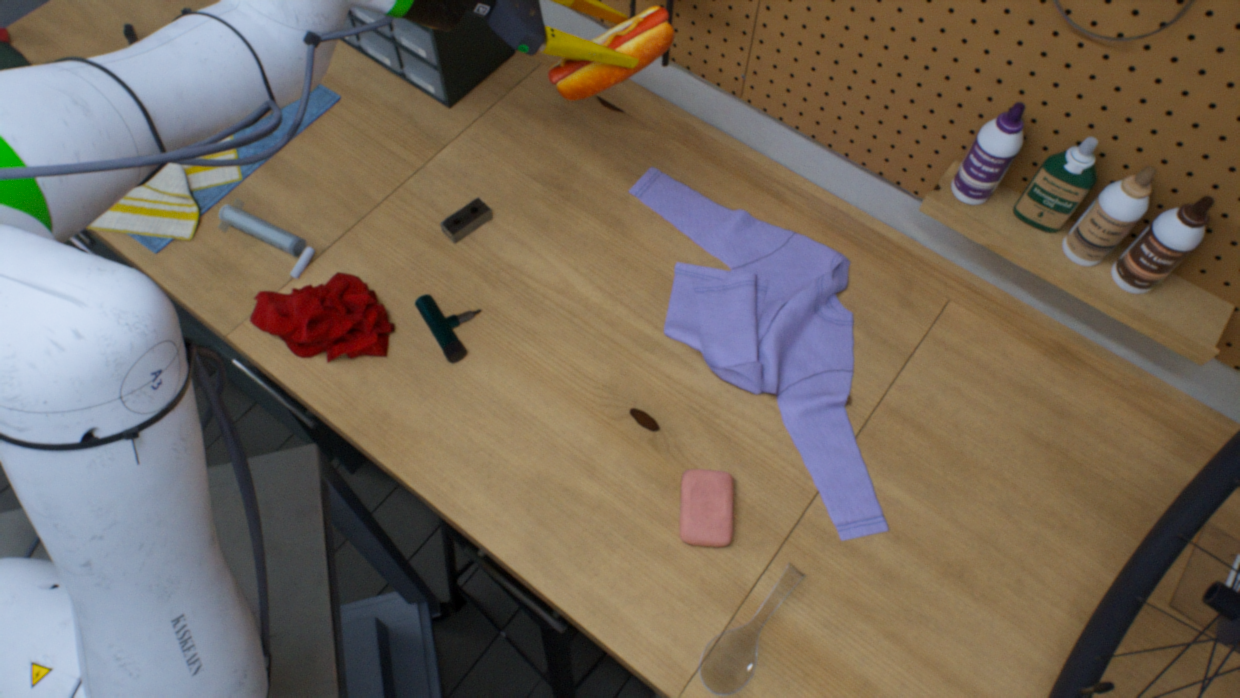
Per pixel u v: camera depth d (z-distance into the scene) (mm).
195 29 725
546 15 1340
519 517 1031
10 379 429
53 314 429
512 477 1056
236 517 1004
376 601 1672
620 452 1074
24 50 1397
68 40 1410
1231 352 958
